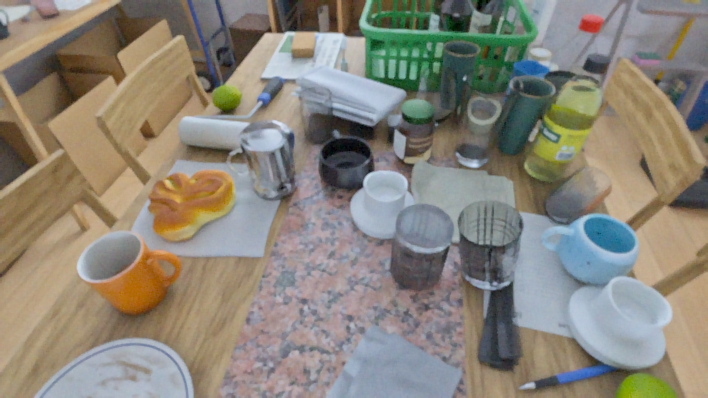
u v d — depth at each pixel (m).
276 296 0.515
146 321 0.493
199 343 0.471
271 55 1.049
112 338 0.476
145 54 1.857
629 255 0.460
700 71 1.595
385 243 0.576
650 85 0.813
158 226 0.572
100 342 0.473
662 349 0.430
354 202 0.611
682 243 1.468
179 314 0.499
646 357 0.421
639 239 1.487
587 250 0.476
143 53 1.842
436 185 0.658
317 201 0.641
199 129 0.714
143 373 0.437
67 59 1.722
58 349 0.467
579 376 0.426
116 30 2.065
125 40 2.115
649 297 0.440
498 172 0.688
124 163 1.828
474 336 0.471
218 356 0.459
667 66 1.612
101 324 0.490
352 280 0.530
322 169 0.644
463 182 0.664
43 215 0.671
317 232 0.593
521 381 0.432
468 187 0.655
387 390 0.423
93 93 1.584
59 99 1.743
